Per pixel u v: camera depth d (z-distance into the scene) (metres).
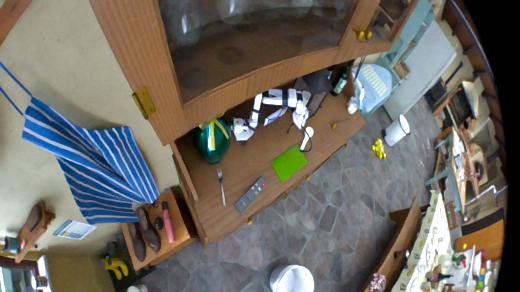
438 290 0.630
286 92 0.584
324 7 0.506
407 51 1.160
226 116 0.865
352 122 0.883
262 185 0.753
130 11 0.114
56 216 0.618
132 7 0.112
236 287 1.475
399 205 1.656
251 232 1.604
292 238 1.586
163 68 0.196
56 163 0.440
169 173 1.054
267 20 0.432
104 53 0.323
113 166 0.581
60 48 0.218
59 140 0.313
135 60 0.163
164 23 0.355
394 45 1.121
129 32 0.132
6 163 0.234
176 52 0.385
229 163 0.800
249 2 0.411
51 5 0.124
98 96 0.405
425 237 0.839
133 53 0.154
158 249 1.074
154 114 0.251
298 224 1.620
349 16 0.263
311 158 0.812
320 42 0.415
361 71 1.088
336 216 1.637
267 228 1.611
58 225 0.675
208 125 0.569
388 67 1.175
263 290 1.466
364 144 1.873
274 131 0.846
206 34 0.404
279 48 0.392
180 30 0.398
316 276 1.486
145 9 0.122
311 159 0.811
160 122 0.273
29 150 0.307
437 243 0.777
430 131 2.107
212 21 0.422
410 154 1.881
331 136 0.849
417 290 0.691
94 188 0.585
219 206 0.751
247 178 0.783
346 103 0.920
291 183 0.779
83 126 0.438
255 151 0.817
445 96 1.711
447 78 1.399
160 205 1.173
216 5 0.381
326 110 0.894
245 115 0.868
